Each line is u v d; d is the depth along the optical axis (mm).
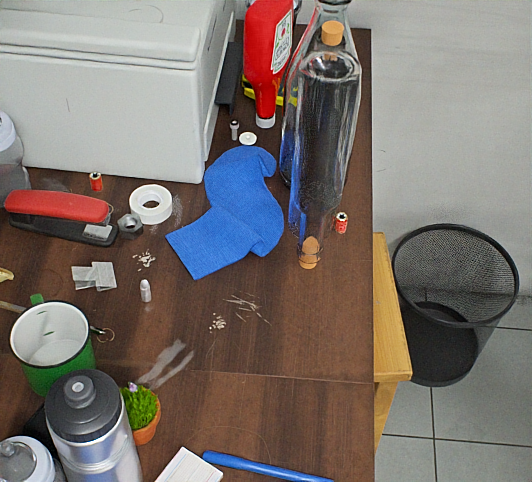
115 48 961
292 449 890
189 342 972
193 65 969
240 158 1131
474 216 1754
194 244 1061
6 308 988
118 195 1118
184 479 854
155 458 878
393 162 1645
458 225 1713
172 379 940
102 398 711
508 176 1651
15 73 1008
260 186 1131
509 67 1440
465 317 1917
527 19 1360
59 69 995
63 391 692
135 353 960
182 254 1051
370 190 1138
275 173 1154
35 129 1081
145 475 866
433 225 1711
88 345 894
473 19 1368
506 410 1766
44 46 971
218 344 972
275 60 1093
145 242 1067
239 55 1219
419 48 1423
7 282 1019
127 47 958
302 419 913
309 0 1364
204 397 927
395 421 1741
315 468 877
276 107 1242
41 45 970
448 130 1567
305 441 896
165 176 1125
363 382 945
